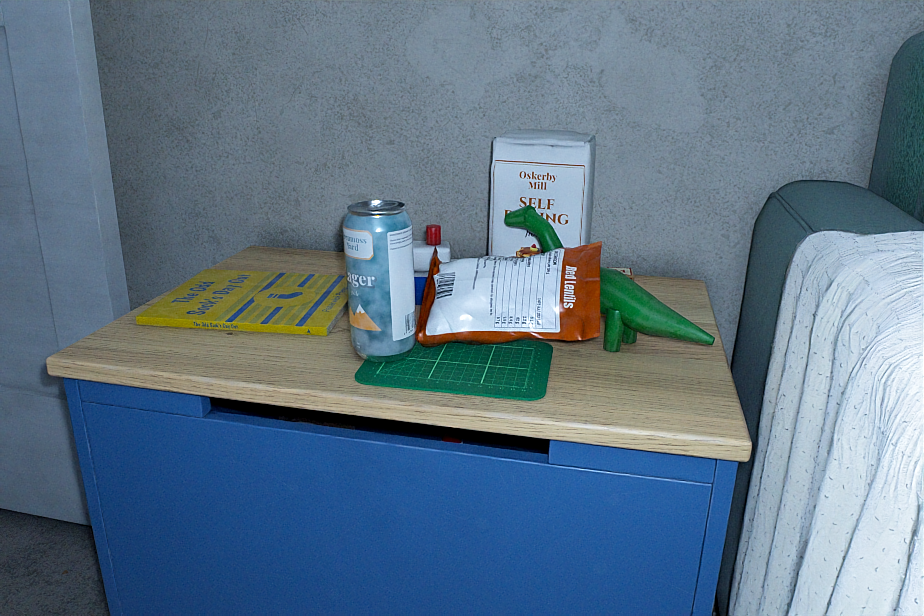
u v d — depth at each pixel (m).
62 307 1.048
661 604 0.674
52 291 1.043
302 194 1.111
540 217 0.805
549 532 0.675
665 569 0.661
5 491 1.202
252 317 0.810
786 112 0.927
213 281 0.926
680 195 0.990
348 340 0.778
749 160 0.956
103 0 1.079
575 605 0.695
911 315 0.383
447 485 0.682
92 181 0.969
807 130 0.929
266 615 0.789
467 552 0.702
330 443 0.696
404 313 0.705
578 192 0.847
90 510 0.797
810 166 0.942
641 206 1.006
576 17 0.946
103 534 0.805
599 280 0.727
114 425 0.749
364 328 0.703
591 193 0.869
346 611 0.762
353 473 0.701
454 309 0.738
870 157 0.922
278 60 1.051
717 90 0.937
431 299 0.765
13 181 1.014
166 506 0.769
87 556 1.124
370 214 0.669
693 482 0.627
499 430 0.635
